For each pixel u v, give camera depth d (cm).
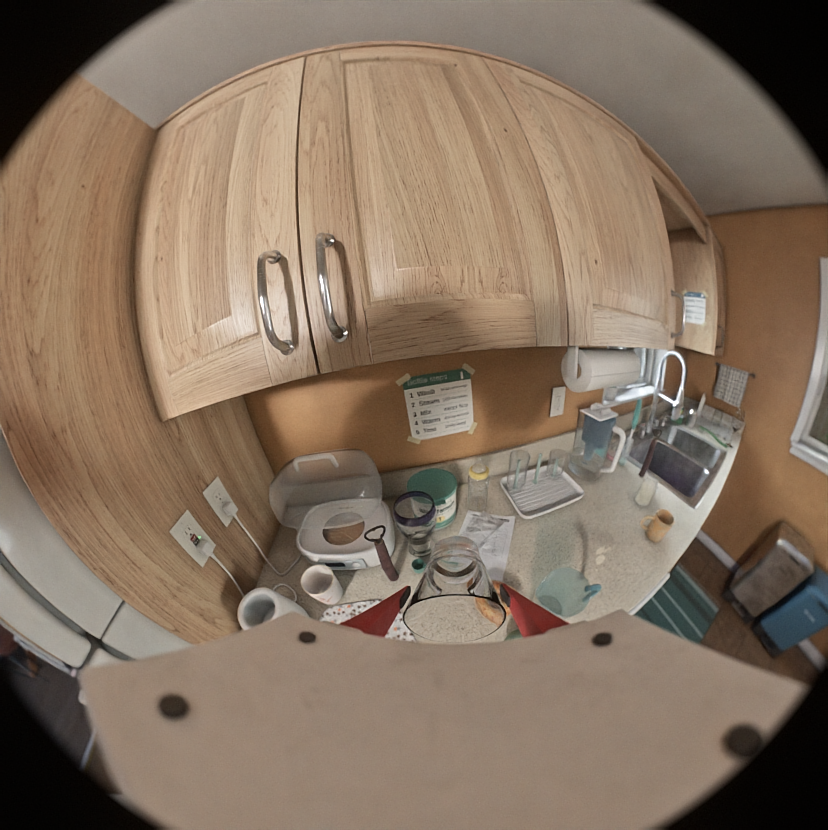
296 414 59.3
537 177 16.0
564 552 38.7
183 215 11.2
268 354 23.5
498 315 25.1
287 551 50.3
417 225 19.7
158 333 18.0
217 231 14.8
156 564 14.1
